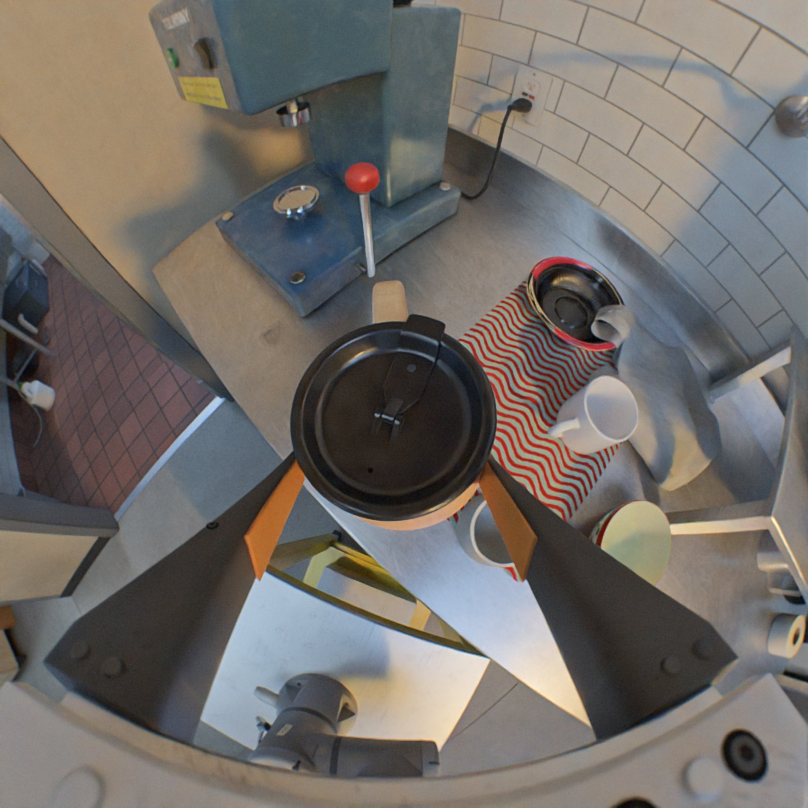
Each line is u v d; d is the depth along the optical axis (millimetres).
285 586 438
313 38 160
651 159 339
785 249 242
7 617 771
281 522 104
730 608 363
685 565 395
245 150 608
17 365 1240
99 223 434
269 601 429
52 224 323
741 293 363
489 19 285
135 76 249
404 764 219
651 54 192
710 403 485
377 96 300
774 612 347
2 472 881
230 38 118
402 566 396
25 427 1249
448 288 521
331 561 1007
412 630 459
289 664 398
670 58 178
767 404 407
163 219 579
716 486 437
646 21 154
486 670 1082
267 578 440
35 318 1436
